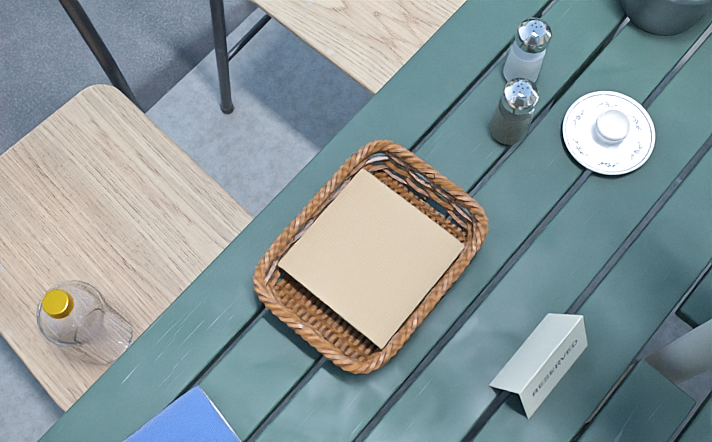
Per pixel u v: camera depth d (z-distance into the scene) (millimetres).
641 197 823
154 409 761
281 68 1714
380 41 1211
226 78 1536
